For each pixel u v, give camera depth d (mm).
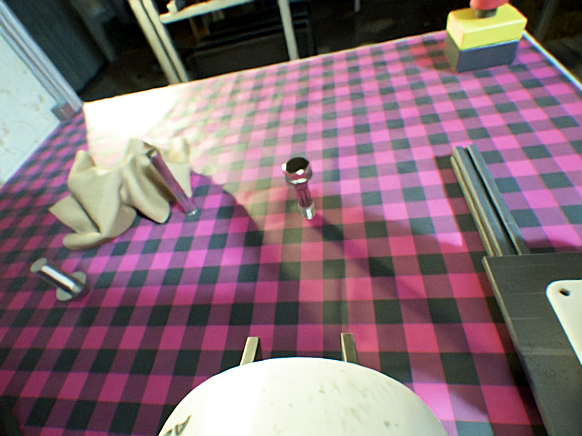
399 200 304
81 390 255
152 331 275
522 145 313
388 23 2693
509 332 192
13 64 552
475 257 250
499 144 320
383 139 367
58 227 405
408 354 217
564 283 194
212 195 374
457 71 413
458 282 240
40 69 576
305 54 1472
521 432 178
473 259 249
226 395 69
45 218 425
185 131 488
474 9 407
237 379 74
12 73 549
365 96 434
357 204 313
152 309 290
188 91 582
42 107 598
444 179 308
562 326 184
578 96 338
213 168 409
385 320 235
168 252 332
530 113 339
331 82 480
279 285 275
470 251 254
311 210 306
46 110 605
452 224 274
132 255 341
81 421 239
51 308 319
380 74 462
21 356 290
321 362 76
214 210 357
